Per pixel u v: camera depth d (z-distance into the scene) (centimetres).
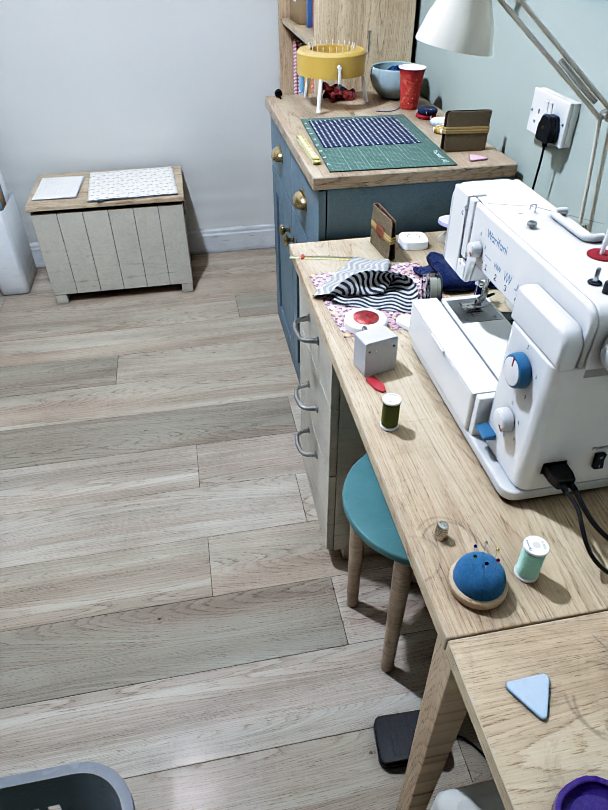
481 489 80.1
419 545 73.1
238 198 291.7
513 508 77.6
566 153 125.3
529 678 59.9
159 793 117.9
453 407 88.8
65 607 149.5
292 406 209.9
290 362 230.4
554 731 56.5
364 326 100.9
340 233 143.1
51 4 231.2
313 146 150.8
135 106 258.5
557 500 78.6
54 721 128.5
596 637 63.8
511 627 64.9
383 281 121.3
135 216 247.3
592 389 67.2
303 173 151.4
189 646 141.5
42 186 252.6
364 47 191.7
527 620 65.3
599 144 115.0
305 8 227.4
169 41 246.0
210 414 206.7
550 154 130.9
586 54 115.5
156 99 258.3
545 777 53.6
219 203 291.4
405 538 74.5
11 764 122.0
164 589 153.4
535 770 54.0
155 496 177.8
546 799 52.2
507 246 76.0
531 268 71.1
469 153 146.0
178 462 188.8
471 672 60.9
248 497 177.4
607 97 111.3
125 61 247.5
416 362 102.7
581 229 75.8
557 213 77.2
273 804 116.4
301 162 144.1
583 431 71.5
